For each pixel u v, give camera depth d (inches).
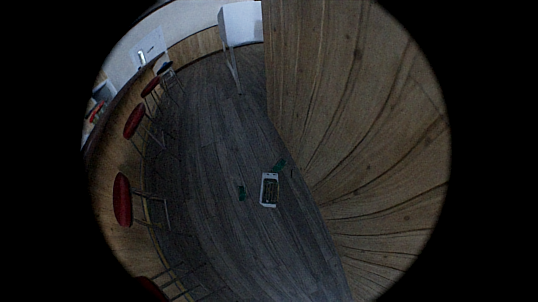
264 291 19.11
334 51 10.03
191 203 36.49
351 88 11.35
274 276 23.79
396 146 7.26
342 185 20.42
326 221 31.34
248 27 28.72
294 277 22.84
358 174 15.43
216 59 92.75
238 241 31.07
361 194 15.24
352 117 13.48
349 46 7.24
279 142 46.28
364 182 14.25
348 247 19.52
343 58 9.55
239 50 100.56
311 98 20.87
